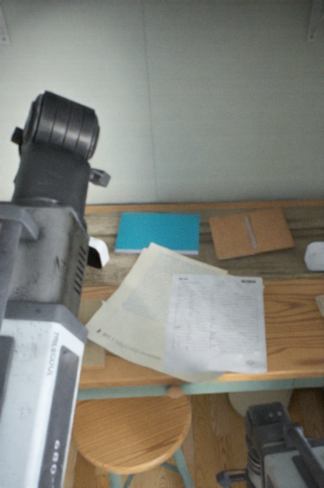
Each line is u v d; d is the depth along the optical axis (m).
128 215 1.288
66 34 1.021
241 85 1.129
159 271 1.166
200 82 1.117
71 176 0.447
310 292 1.134
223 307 1.095
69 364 0.417
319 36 1.060
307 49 1.079
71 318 0.412
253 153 1.267
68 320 0.404
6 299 0.369
